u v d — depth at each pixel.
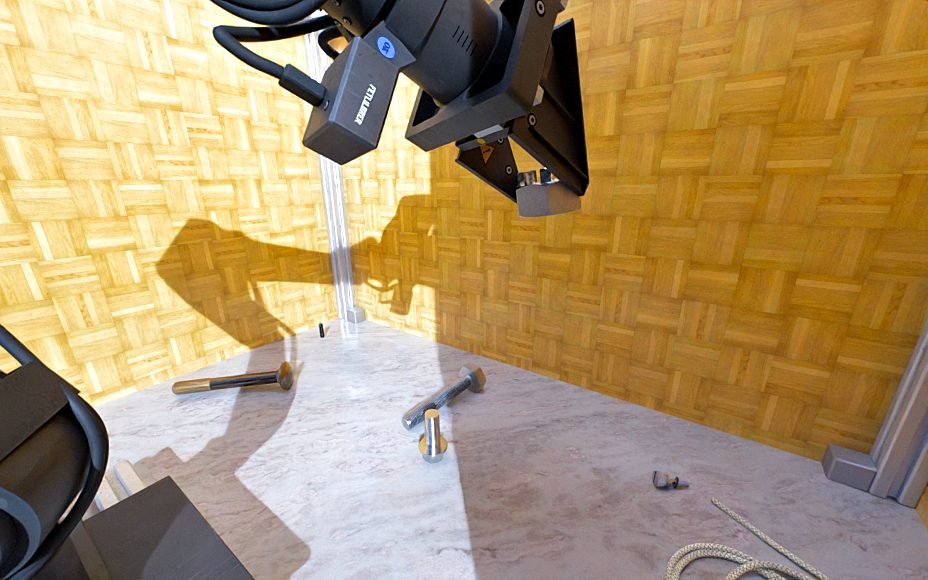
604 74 0.405
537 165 0.475
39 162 0.409
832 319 0.348
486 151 0.266
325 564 0.284
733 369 0.407
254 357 0.618
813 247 0.342
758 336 0.385
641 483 0.357
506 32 0.194
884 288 0.323
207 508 0.333
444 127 0.218
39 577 0.181
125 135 0.464
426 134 0.232
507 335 0.575
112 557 0.254
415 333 0.700
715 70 0.350
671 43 0.364
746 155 0.353
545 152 0.224
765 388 0.394
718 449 0.401
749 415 0.409
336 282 0.759
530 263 0.519
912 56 0.282
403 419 0.434
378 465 0.382
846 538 0.302
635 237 0.430
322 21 0.190
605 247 0.453
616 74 0.398
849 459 0.350
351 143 0.162
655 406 0.468
